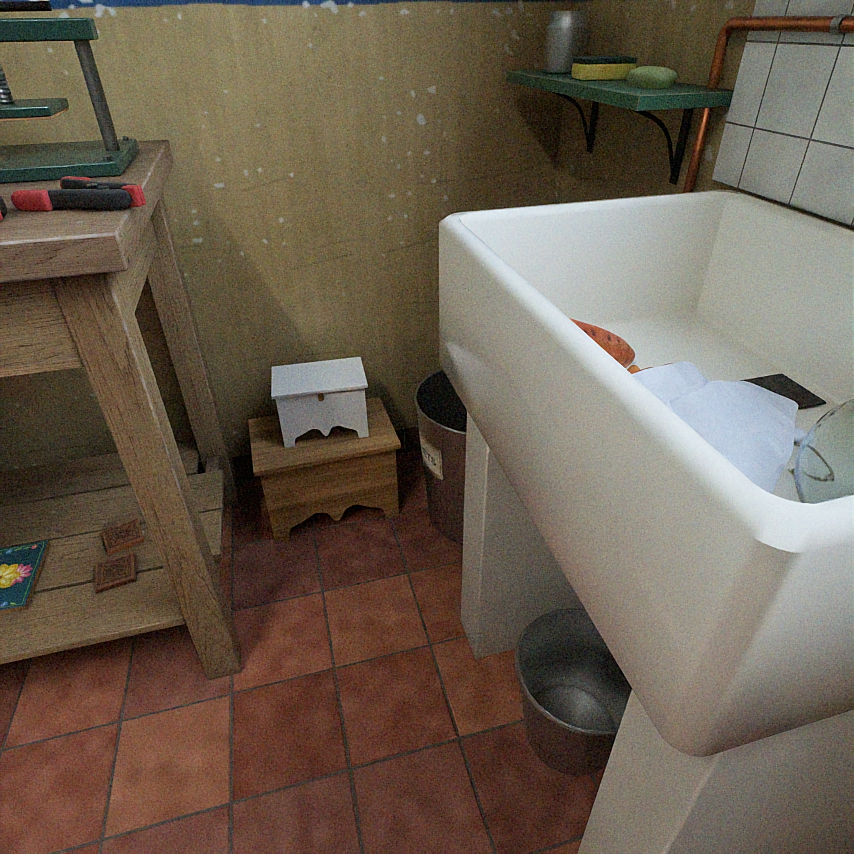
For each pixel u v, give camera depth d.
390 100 1.227
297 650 1.212
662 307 0.923
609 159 1.183
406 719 1.090
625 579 0.435
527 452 0.586
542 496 0.566
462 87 1.249
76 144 1.006
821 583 0.313
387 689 1.139
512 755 1.034
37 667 1.187
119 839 0.936
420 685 1.145
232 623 1.157
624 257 0.855
